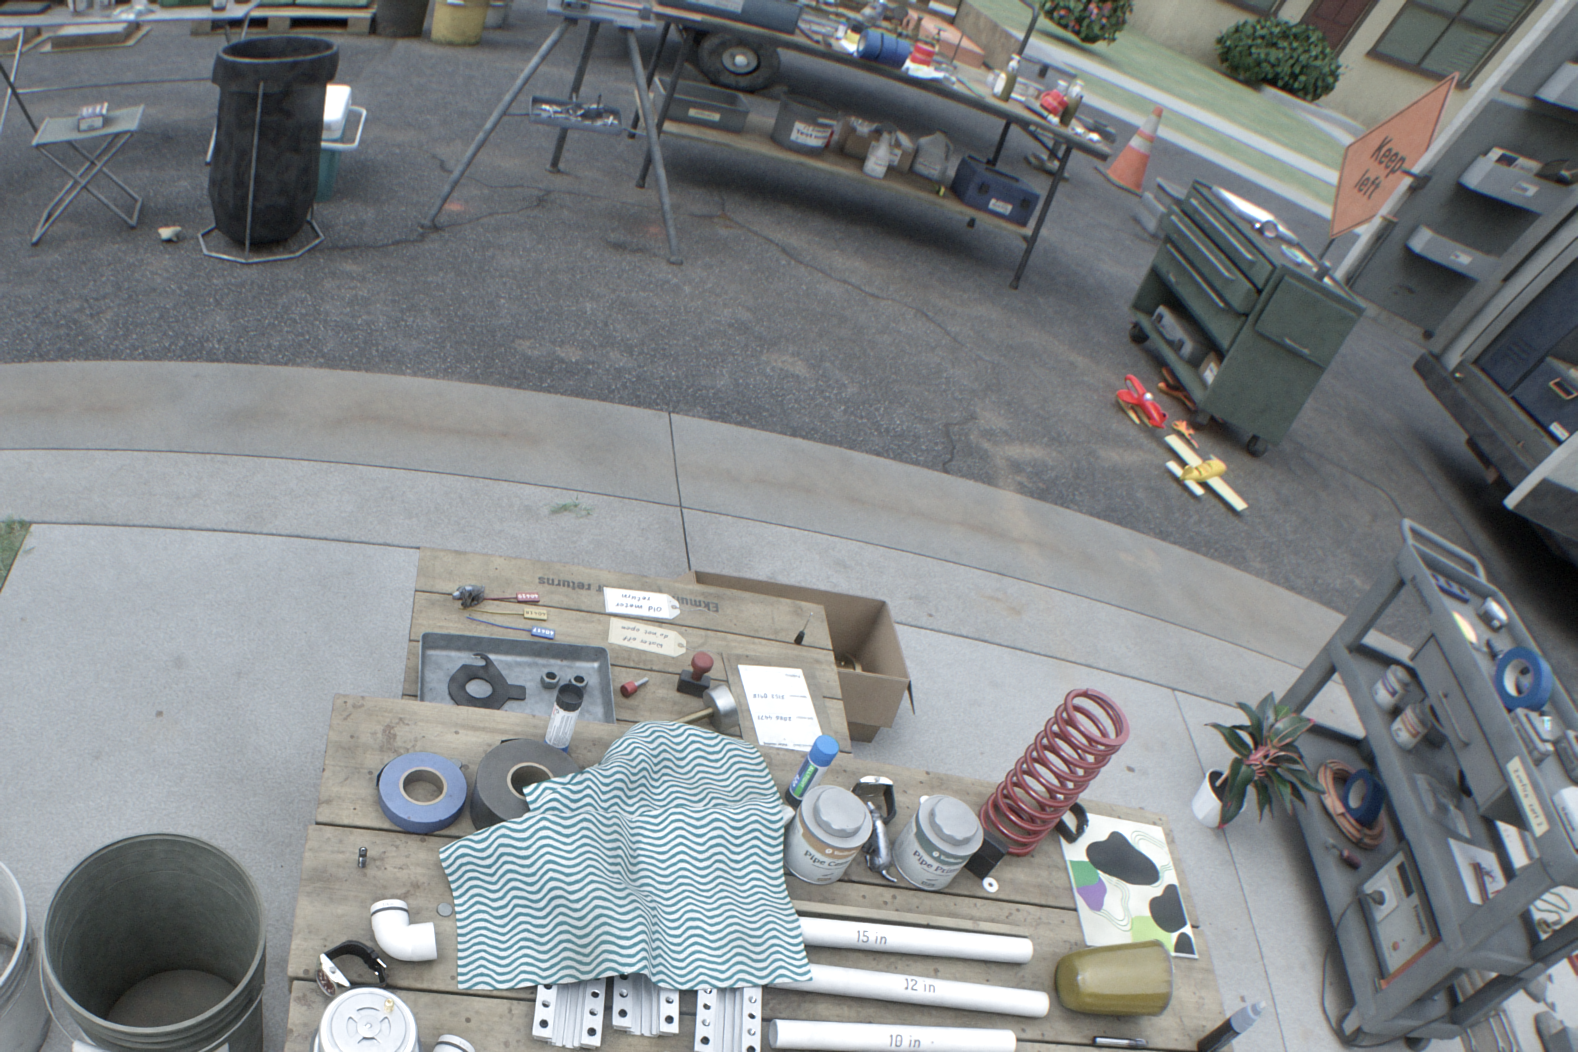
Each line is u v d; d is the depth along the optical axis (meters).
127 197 3.167
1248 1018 1.063
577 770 1.114
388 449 2.568
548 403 2.760
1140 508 3.112
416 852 1.098
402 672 2.202
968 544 2.784
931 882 1.168
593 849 1.052
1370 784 2.231
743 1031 1.033
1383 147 4.966
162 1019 1.771
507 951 1.056
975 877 1.202
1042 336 3.649
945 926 1.148
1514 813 1.676
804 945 1.120
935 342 3.381
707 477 2.712
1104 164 5.964
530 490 2.558
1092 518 3.001
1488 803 1.666
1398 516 3.884
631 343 2.986
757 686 1.694
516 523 2.480
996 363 3.405
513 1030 1.024
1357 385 4.820
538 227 3.315
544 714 1.598
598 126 2.938
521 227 3.297
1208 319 3.250
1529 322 3.940
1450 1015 2.092
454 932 1.062
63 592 2.178
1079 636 2.664
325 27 4.595
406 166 3.480
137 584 2.216
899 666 2.192
